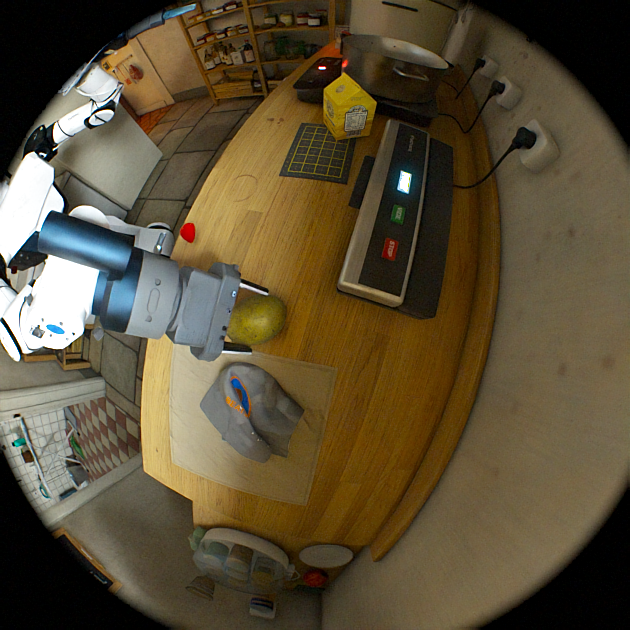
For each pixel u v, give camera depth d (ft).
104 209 3.237
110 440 3.852
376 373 1.189
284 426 1.002
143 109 4.307
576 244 0.451
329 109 1.063
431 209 1.036
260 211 1.242
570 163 0.362
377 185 1.010
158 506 1.739
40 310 0.216
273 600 0.767
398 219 0.981
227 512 1.117
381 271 0.979
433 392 1.182
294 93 1.327
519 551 0.200
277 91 1.331
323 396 1.177
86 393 3.188
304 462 1.150
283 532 1.110
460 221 1.247
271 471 1.140
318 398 1.176
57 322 0.276
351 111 0.999
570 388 0.412
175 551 1.124
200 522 1.221
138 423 3.922
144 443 1.144
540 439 0.466
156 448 1.144
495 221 1.048
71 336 0.353
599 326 0.325
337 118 1.047
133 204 4.274
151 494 1.881
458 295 1.216
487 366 0.986
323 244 1.230
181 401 1.168
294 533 1.110
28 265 0.617
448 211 1.036
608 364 0.253
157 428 1.155
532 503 0.324
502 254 1.028
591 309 0.374
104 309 0.426
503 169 0.975
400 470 1.150
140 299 0.503
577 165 0.319
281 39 2.380
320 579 1.005
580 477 0.188
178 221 4.225
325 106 1.087
